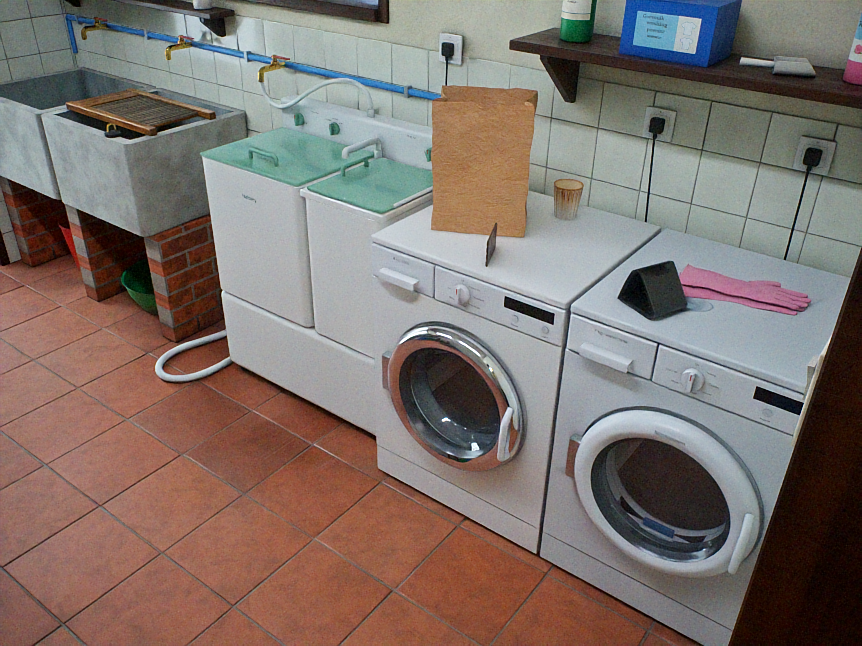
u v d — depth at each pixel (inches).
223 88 123.51
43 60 140.74
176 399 112.51
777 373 61.56
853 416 26.57
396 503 95.31
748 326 67.72
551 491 82.07
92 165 114.92
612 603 83.12
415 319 83.85
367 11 99.45
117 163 110.53
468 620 80.91
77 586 83.64
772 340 65.81
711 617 75.81
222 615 80.94
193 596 82.82
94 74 141.22
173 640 78.18
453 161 79.45
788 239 79.89
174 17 123.62
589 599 83.53
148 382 115.93
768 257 79.67
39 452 102.05
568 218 86.81
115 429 106.38
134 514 92.90
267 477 99.02
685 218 85.68
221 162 99.61
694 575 72.57
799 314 69.70
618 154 87.37
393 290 84.07
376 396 93.55
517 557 88.41
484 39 91.89
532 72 89.64
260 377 117.55
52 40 140.86
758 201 80.14
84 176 117.66
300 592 83.52
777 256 81.28
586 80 86.05
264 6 111.15
